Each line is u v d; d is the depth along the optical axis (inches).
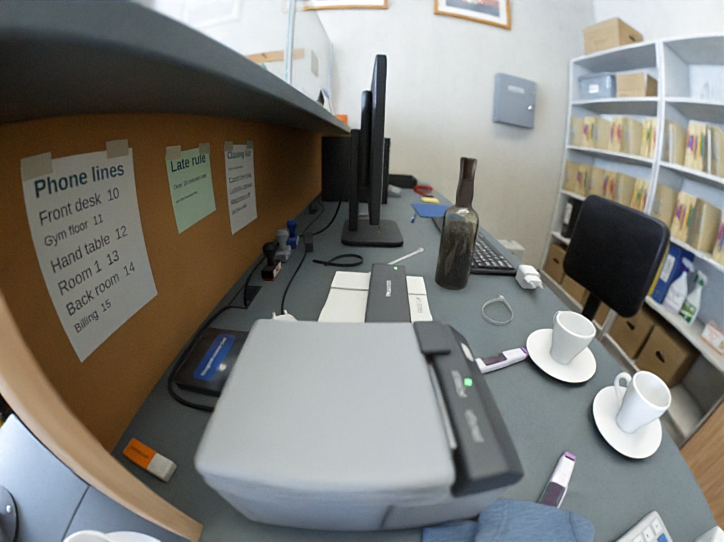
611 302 26.40
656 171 33.37
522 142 66.96
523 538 4.62
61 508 2.97
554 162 68.45
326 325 8.59
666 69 22.95
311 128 37.25
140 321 9.83
